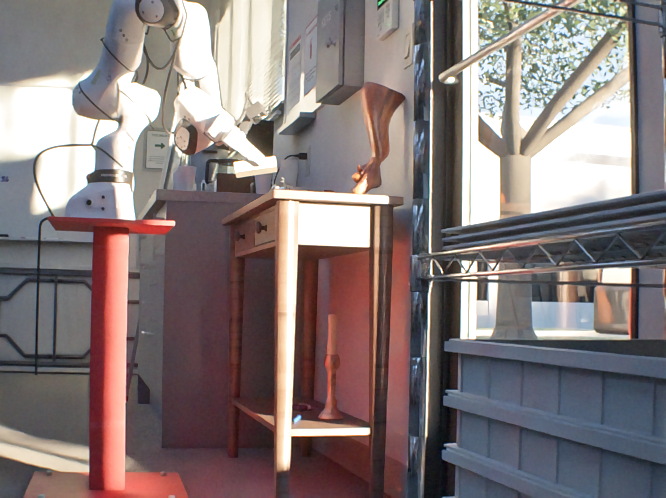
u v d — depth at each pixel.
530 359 0.944
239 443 3.390
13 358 6.371
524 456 0.974
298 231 2.439
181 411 3.338
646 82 1.452
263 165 2.468
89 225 2.458
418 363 1.200
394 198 2.472
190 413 3.346
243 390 3.402
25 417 3.986
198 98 2.504
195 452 3.249
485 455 1.071
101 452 2.462
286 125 3.804
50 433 3.546
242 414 3.397
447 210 2.383
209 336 3.376
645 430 0.759
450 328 2.372
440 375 2.374
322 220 2.458
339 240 2.468
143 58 6.816
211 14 6.884
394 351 2.624
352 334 3.033
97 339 2.472
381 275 2.480
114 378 2.479
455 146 2.375
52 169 6.597
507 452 1.014
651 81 1.438
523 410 0.965
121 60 2.436
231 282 3.178
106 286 2.484
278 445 2.395
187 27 2.384
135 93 2.525
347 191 3.142
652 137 1.435
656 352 1.255
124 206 2.500
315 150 3.594
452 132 2.397
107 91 2.476
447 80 2.350
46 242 6.580
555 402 0.914
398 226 2.625
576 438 0.847
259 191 3.487
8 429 3.589
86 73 6.699
